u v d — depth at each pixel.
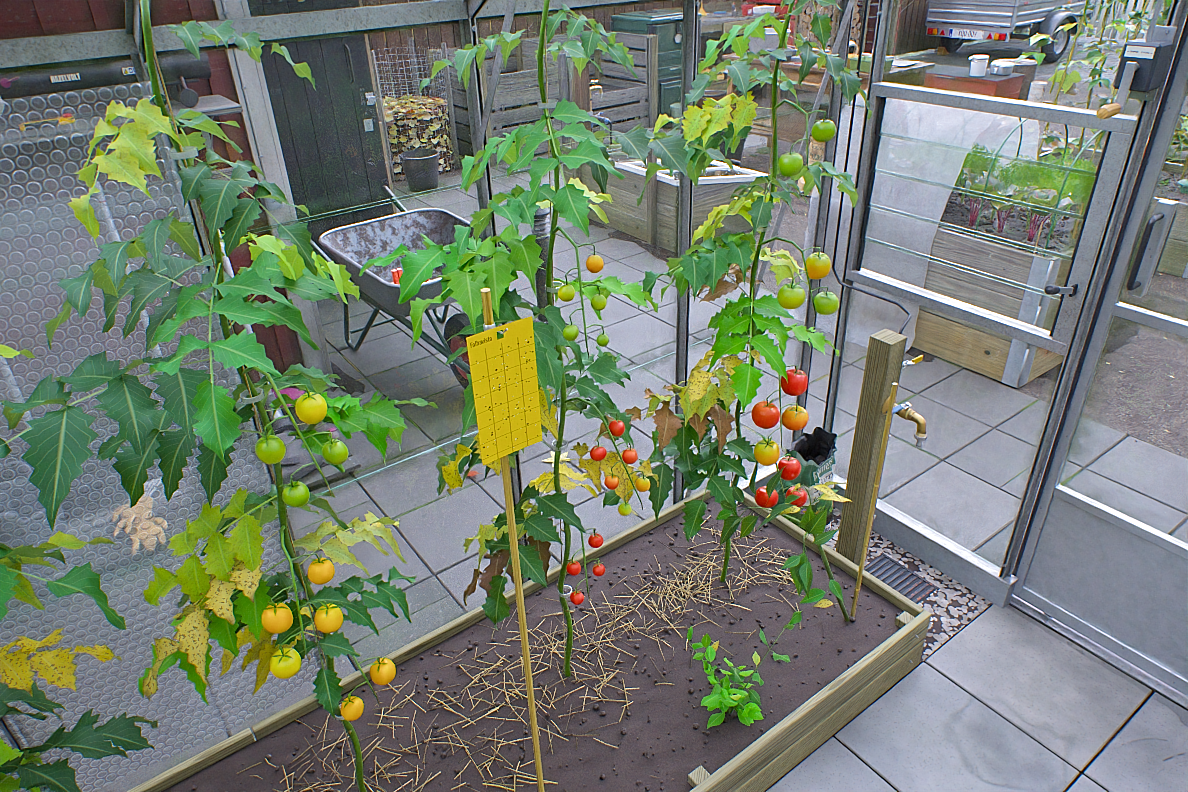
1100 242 1.814
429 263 1.386
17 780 1.304
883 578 2.480
